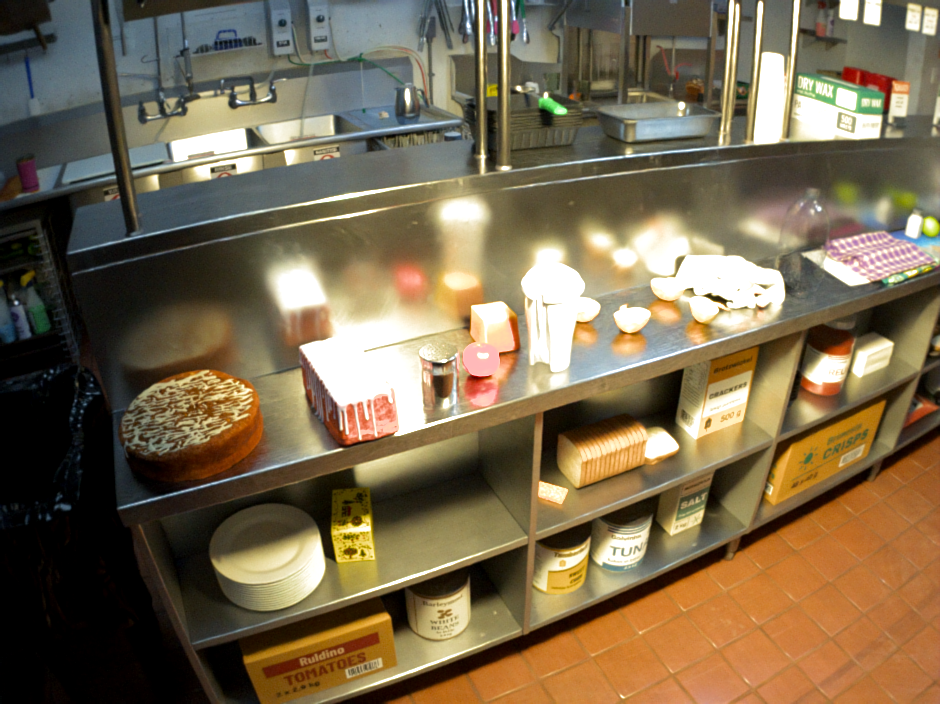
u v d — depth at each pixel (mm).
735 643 1820
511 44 4004
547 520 1574
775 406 1776
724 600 1960
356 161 1467
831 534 2157
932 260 1775
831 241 1864
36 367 3161
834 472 2153
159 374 1265
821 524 2201
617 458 1653
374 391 1151
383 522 1576
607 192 1512
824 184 1818
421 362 1229
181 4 970
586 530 1764
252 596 1309
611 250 1593
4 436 1519
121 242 1122
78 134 3146
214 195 1304
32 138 3040
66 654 1344
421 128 3215
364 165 1437
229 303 1265
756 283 1603
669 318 1543
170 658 1793
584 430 1670
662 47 4439
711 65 3686
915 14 1617
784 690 1664
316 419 1237
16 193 2754
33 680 1670
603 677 1758
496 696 1721
